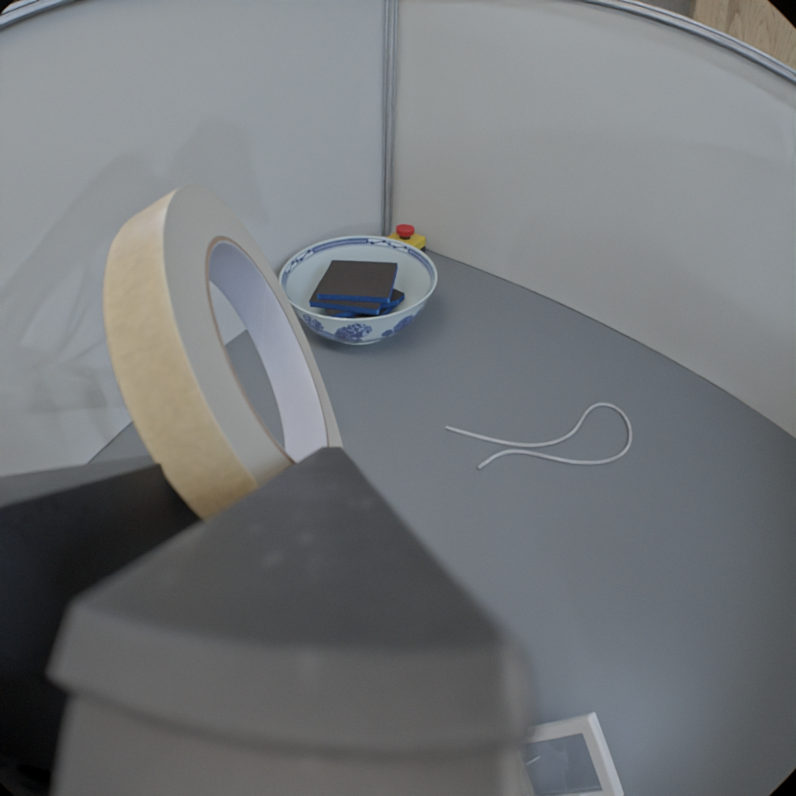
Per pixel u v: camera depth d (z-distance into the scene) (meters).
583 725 0.239
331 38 0.492
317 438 0.147
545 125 0.565
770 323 0.504
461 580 0.437
